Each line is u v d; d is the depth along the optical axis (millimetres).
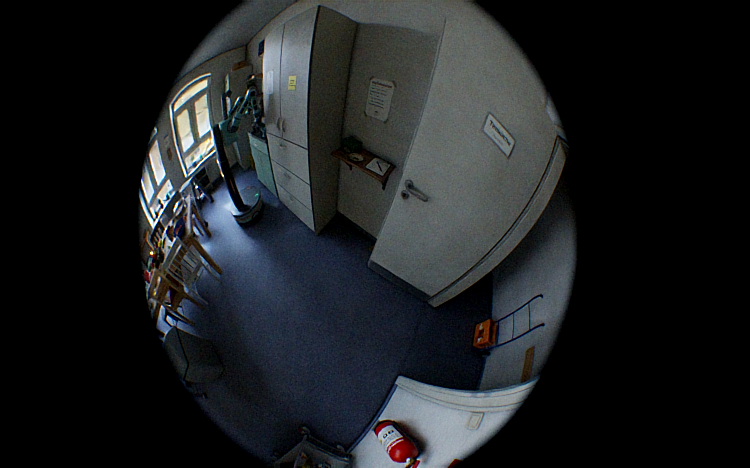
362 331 1197
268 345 901
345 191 1644
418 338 1192
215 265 987
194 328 490
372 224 1687
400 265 1287
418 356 1071
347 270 1547
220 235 1362
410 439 192
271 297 1187
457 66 277
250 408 358
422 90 652
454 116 443
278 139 1082
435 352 1088
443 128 511
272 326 1025
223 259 1205
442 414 256
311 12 235
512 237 504
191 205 799
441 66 324
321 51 500
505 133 297
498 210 519
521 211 394
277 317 1093
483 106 315
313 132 901
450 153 561
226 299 970
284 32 353
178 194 573
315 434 431
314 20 284
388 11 308
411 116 813
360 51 649
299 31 350
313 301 1282
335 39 488
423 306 1414
